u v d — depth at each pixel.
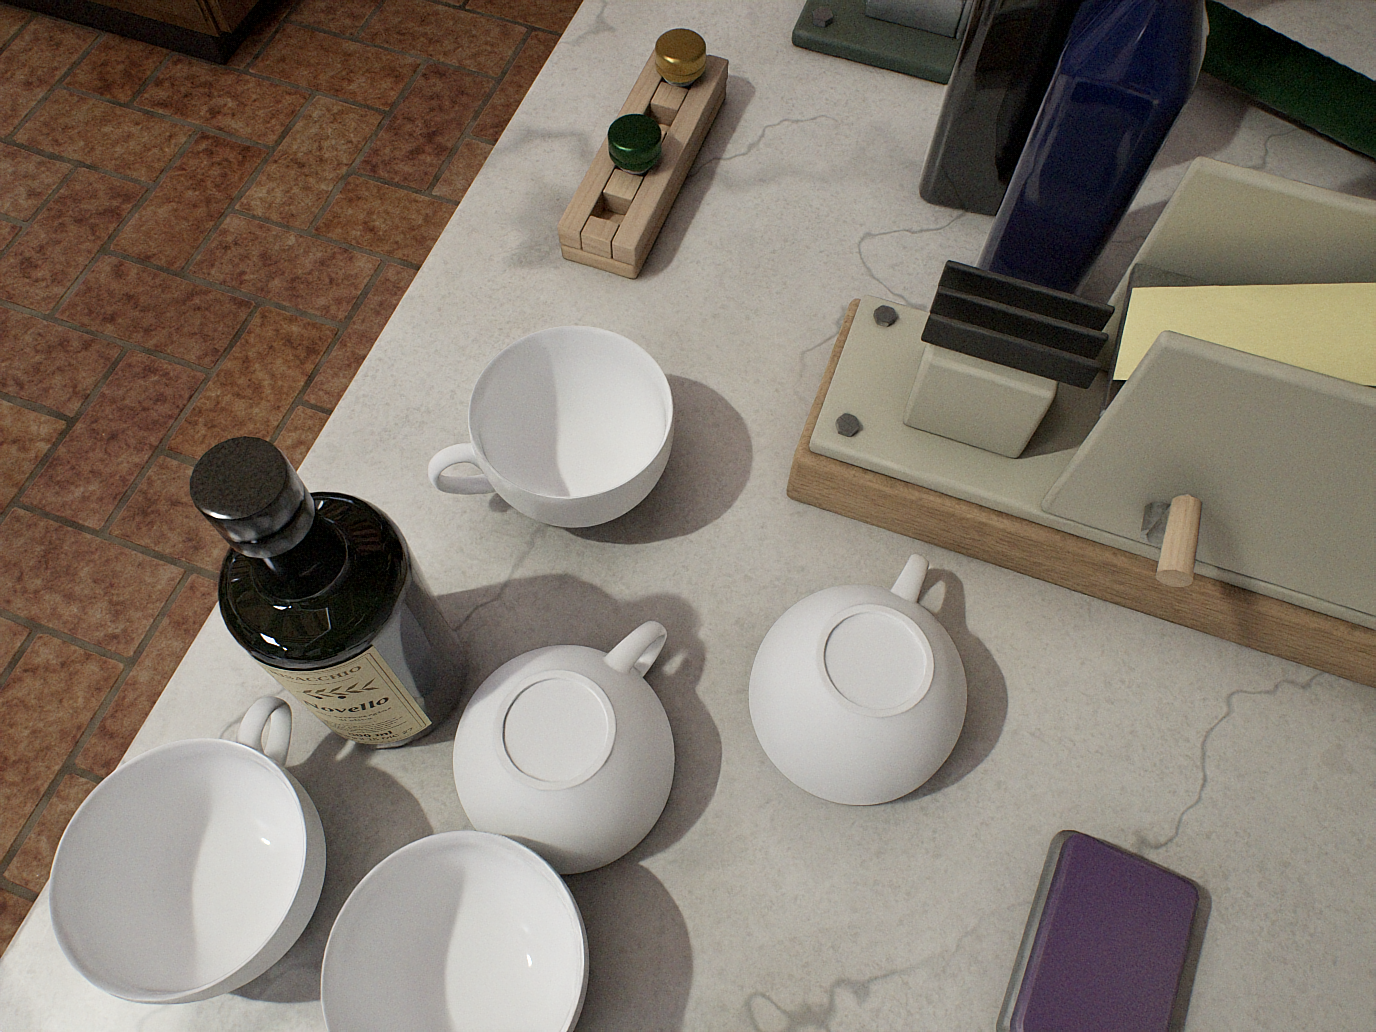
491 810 0.443
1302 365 0.407
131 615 1.490
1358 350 0.401
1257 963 0.464
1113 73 0.454
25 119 1.925
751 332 0.616
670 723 0.511
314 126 1.920
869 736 0.449
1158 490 0.452
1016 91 0.573
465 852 0.444
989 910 0.473
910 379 0.534
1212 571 0.491
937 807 0.494
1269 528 0.448
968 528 0.524
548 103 0.699
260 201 1.838
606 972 0.461
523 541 0.554
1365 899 0.477
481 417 0.529
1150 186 0.670
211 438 1.622
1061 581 0.537
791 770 0.482
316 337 1.709
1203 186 0.422
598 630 0.532
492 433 0.546
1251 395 0.384
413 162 1.882
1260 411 0.389
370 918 0.434
